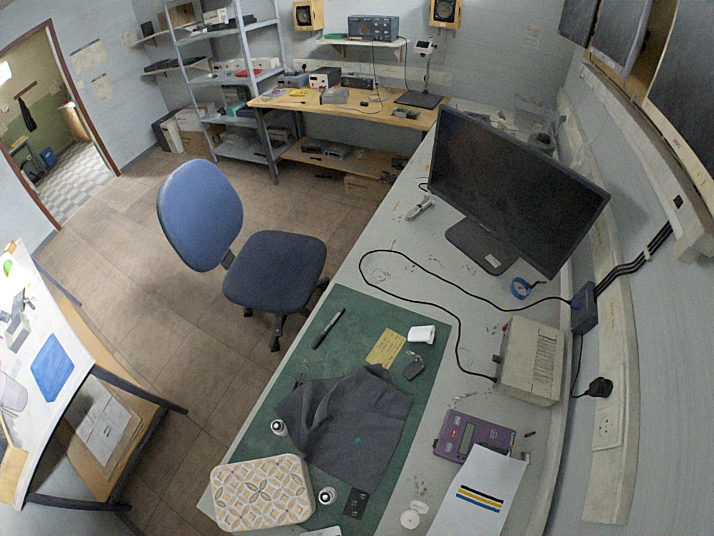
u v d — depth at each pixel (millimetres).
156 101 2854
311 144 2298
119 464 869
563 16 862
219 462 1101
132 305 1634
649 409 311
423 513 441
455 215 1002
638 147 447
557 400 533
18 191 1574
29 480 362
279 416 562
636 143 456
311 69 2014
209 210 1086
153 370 1365
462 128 695
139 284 1747
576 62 1180
